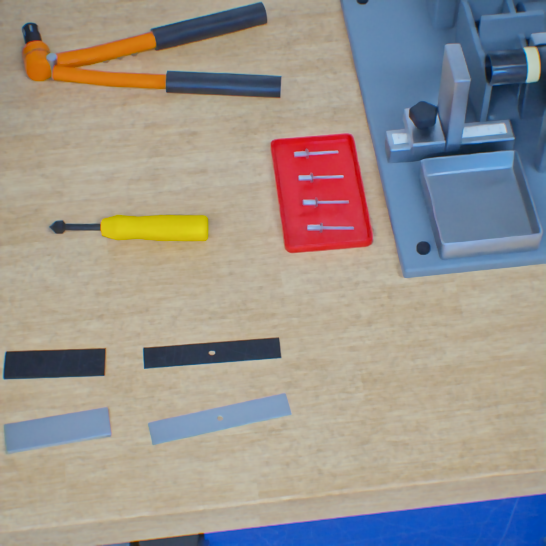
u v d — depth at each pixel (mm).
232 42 1372
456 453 1094
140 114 1314
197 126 1305
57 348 1154
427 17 1376
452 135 1226
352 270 1203
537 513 1233
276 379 1136
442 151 1241
